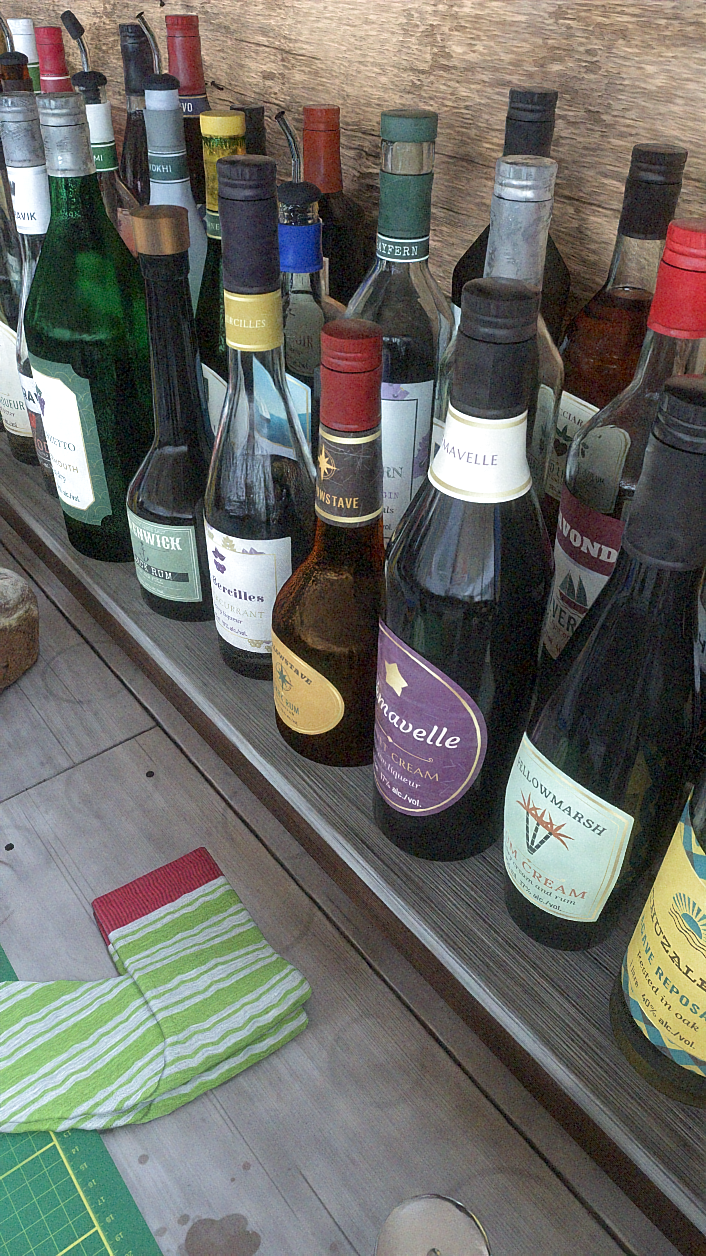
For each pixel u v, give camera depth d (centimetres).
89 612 79.8
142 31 87.2
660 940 37.3
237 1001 49.2
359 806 55.1
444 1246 34.1
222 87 91.8
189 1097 46.2
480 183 70.6
